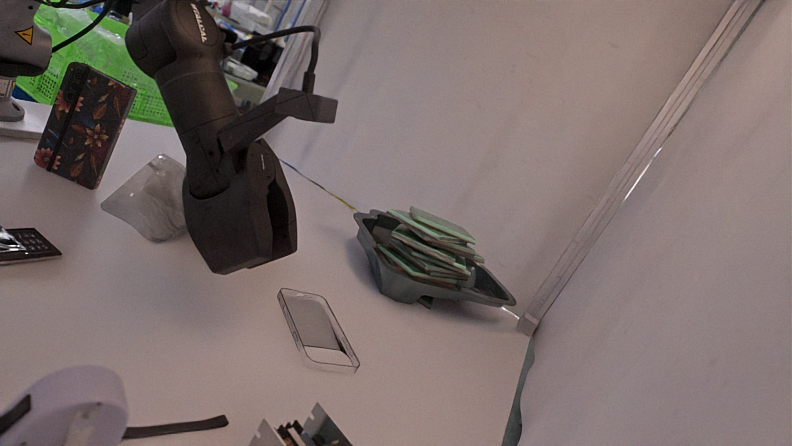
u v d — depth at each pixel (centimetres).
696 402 24.3
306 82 40.6
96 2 64.0
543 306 105.7
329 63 126.9
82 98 60.1
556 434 44.7
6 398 32.1
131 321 44.9
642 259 58.4
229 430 39.2
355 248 97.5
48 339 38.2
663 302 39.5
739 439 20.6
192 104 44.2
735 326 24.6
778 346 21.5
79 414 28.4
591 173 105.6
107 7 66.5
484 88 113.2
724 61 88.6
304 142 132.0
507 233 112.6
